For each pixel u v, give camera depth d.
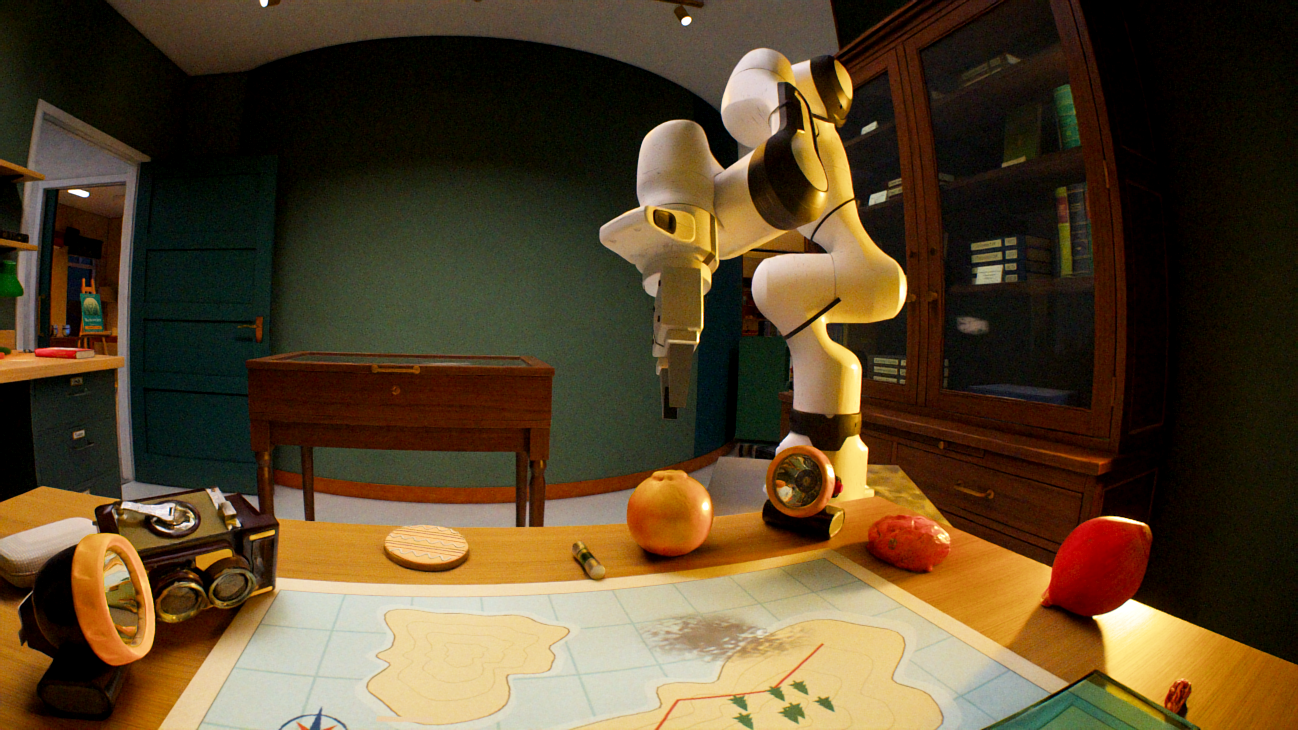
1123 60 0.698
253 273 3.000
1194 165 0.616
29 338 3.281
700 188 0.535
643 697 0.250
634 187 3.435
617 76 3.393
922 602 0.301
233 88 3.440
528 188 3.185
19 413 1.384
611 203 3.355
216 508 0.332
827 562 0.397
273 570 0.344
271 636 0.294
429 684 0.264
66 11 1.984
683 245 0.506
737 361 4.519
